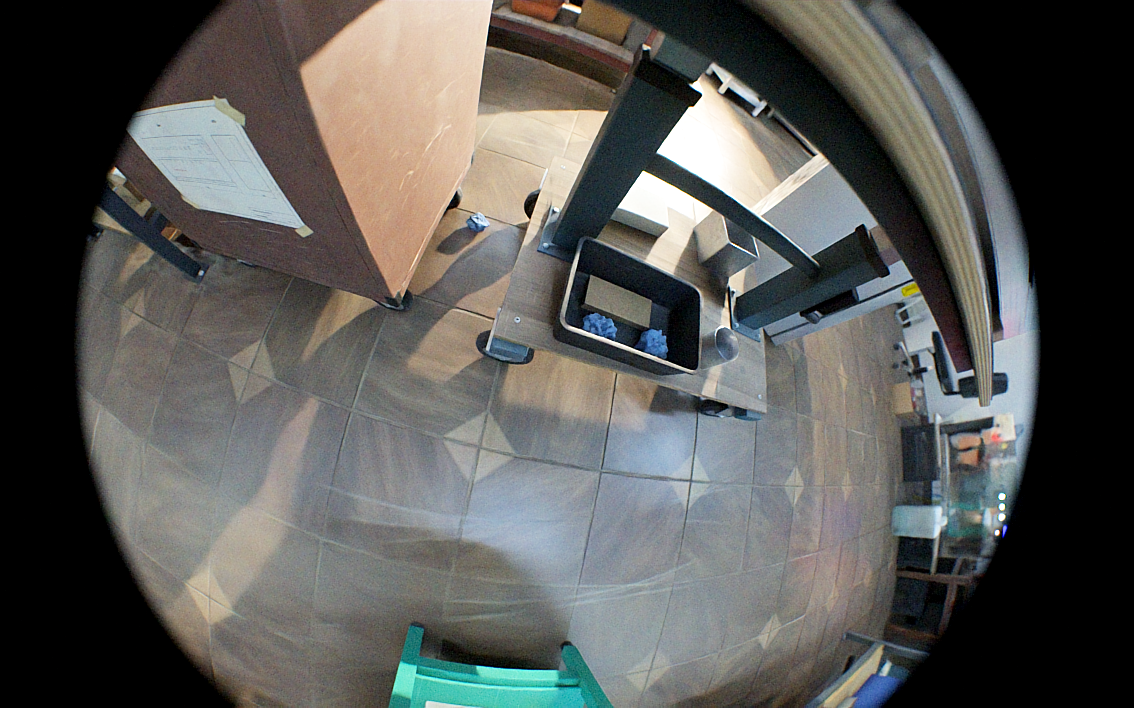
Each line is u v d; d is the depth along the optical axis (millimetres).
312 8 78
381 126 223
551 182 559
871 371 1331
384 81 189
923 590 768
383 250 345
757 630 623
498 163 807
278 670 267
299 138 152
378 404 537
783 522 768
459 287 661
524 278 476
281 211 242
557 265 502
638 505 642
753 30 67
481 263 695
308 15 79
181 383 375
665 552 625
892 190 98
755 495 758
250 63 84
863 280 357
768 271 810
